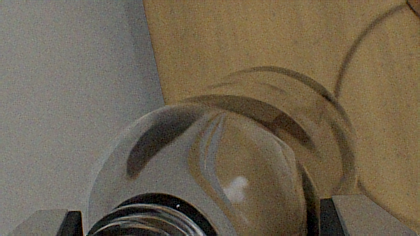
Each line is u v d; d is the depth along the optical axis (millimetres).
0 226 283
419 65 272
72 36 326
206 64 318
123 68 342
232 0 310
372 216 133
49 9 320
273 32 301
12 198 289
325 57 290
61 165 308
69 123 315
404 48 274
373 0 280
